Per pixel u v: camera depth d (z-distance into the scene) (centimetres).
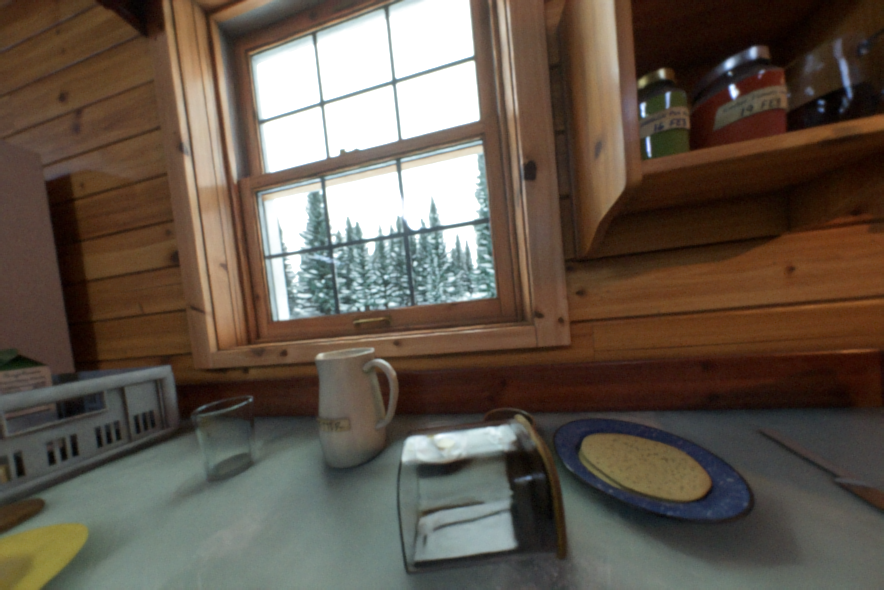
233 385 58.5
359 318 64.0
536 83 42.1
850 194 30.4
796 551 18.2
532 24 41.7
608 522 22.0
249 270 69.9
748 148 25.5
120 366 68.2
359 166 62.4
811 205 34.0
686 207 39.1
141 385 47.5
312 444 41.9
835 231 37.2
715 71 30.1
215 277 61.4
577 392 43.7
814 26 32.2
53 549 23.1
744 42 35.0
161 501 30.9
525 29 41.9
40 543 24.0
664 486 23.4
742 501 20.8
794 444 28.9
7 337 56.3
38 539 24.5
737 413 38.3
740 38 34.3
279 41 68.9
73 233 68.8
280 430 49.0
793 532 19.5
